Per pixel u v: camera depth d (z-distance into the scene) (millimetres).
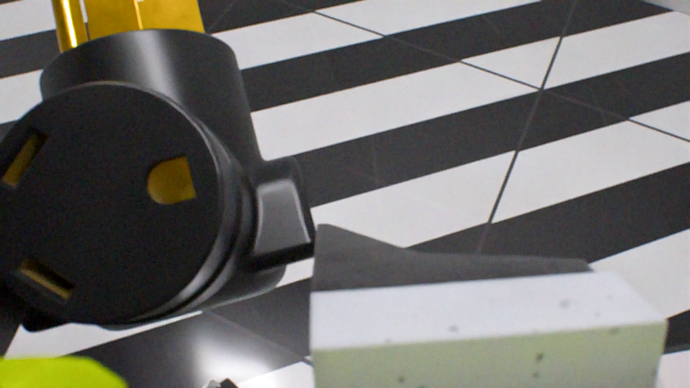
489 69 563
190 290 107
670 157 506
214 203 102
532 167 497
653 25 605
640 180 492
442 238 456
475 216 468
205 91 139
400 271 77
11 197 102
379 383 59
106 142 104
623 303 62
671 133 522
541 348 59
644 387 61
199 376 392
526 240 457
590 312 61
